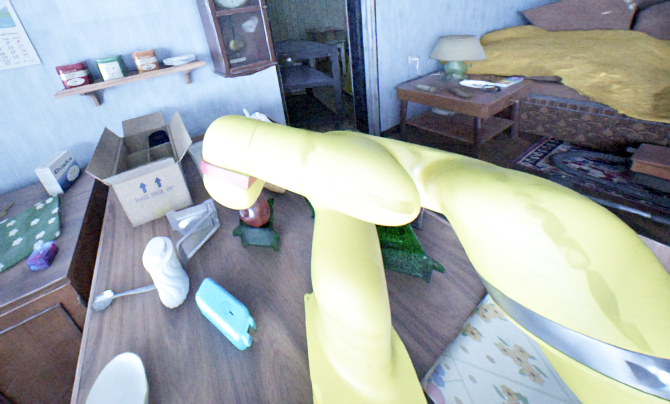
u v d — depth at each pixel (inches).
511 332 11.71
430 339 12.00
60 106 31.46
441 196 6.22
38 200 27.30
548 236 4.53
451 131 52.61
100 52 32.13
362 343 8.55
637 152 38.38
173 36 35.69
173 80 37.04
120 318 15.07
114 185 20.57
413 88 54.96
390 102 61.93
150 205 22.25
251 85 43.16
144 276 17.47
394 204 5.75
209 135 9.47
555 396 9.77
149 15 33.73
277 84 45.56
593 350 4.07
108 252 19.96
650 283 3.94
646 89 40.92
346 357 9.49
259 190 10.02
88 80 28.17
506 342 11.43
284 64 116.78
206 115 40.62
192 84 38.46
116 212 24.49
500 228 4.95
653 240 12.81
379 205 5.86
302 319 13.58
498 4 75.38
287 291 15.07
